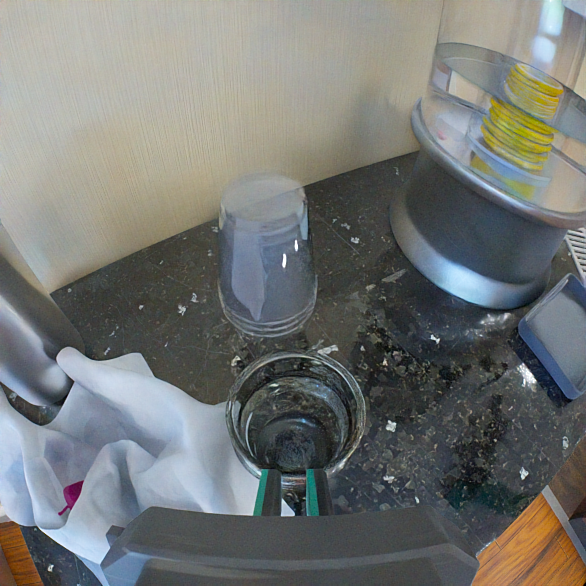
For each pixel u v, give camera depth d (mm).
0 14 154
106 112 293
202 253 414
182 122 348
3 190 278
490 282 359
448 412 308
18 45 189
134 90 292
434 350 345
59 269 390
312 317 367
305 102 406
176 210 431
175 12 251
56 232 354
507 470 269
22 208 307
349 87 417
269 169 460
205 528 93
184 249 418
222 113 364
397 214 433
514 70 260
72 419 295
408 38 388
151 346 346
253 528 95
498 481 264
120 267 403
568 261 419
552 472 260
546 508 896
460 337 353
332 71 386
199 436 224
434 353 344
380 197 474
